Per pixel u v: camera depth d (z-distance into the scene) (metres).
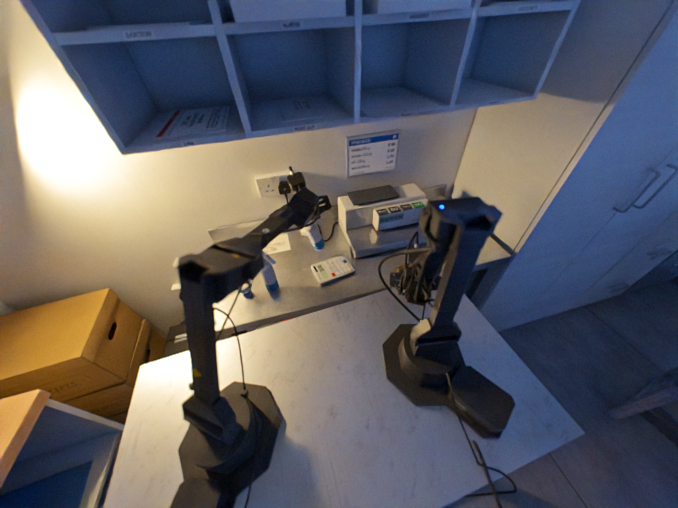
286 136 0.909
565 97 0.722
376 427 0.548
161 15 0.631
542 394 0.581
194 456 0.462
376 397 0.591
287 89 0.805
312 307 0.833
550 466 1.177
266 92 0.796
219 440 0.478
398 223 1.013
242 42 0.703
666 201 1.023
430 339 0.545
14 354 0.884
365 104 0.715
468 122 1.064
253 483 0.492
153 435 0.557
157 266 1.137
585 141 0.699
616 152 0.744
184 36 0.460
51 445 0.870
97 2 0.568
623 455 1.196
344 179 1.090
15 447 0.603
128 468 0.518
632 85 0.600
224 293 0.363
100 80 0.517
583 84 0.676
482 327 0.707
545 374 1.465
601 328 1.654
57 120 0.719
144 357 1.198
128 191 0.894
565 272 1.239
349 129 0.952
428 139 1.068
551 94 0.756
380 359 0.655
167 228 1.027
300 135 0.919
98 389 1.023
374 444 0.527
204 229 1.074
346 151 0.993
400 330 0.702
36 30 0.603
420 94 0.778
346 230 1.042
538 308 1.492
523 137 0.867
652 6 0.537
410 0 0.494
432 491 0.473
